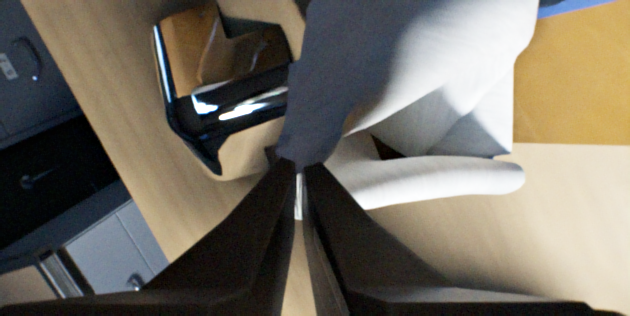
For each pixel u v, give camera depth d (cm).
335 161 19.0
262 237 8.6
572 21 15.7
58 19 39.3
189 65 30.0
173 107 29.4
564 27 16.1
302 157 11.6
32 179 157.2
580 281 29.2
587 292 29.3
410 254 8.2
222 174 34.8
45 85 153.0
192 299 5.6
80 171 176.0
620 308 28.9
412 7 14.3
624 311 28.8
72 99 159.4
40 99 150.8
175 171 40.9
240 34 32.3
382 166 15.9
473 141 20.9
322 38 17.2
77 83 41.6
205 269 7.7
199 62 30.0
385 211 33.3
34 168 163.1
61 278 84.6
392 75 13.0
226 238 8.5
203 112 29.1
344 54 14.1
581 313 5.2
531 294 31.1
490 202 29.6
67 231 103.4
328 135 11.9
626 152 25.1
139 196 44.5
